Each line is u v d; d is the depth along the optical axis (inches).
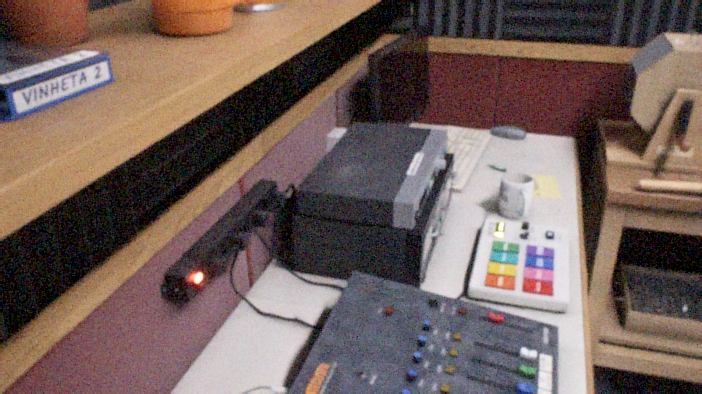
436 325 42.15
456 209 62.71
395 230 47.96
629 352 70.79
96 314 32.62
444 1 80.05
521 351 40.20
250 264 51.07
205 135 42.58
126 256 34.15
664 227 62.79
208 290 44.40
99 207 32.16
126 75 18.84
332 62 65.02
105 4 31.12
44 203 12.84
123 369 35.56
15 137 14.17
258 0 28.32
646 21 74.13
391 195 47.83
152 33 24.31
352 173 51.54
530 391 37.11
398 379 37.29
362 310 42.58
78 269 31.48
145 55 21.10
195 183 42.77
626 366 70.86
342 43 67.76
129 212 34.50
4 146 13.67
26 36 21.67
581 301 48.71
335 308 42.43
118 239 35.25
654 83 63.20
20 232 28.10
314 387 35.91
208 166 44.23
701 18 72.50
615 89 78.22
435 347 40.19
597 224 83.06
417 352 38.74
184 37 23.63
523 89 81.34
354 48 73.43
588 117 80.63
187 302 38.84
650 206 60.69
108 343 33.92
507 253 52.13
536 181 68.57
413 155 54.96
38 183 12.61
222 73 19.43
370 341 39.93
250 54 21.24
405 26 81.98
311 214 49.52
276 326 46.07
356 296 43.86
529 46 78.60
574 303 48.47
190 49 21.86
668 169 64.81
